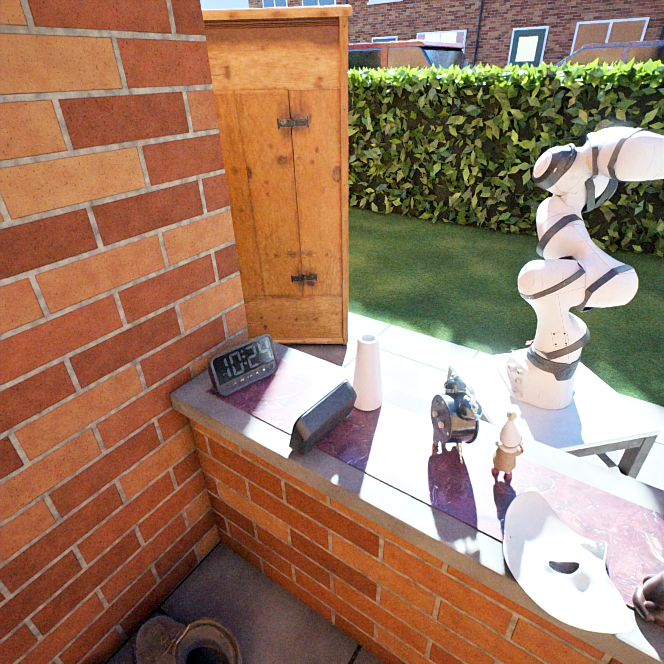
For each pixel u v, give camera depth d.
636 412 1.117
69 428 0.751
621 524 0.629
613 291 0.965
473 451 0.755
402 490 0.688
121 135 0.687
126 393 0.829
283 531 0.960
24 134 0.580
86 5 0.599
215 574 1.146
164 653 0.897
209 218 0.879
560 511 0.650
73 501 0.797
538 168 1.127
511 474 0.705
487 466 0.726
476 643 0.727
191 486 1.061
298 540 0.937
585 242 1.029
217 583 1.125
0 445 0.664
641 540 0.608
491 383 1.233
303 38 1.344
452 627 0.747
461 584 0.679
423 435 0.790
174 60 0.726
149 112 0.715
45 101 0.590
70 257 0.674
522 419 1.105
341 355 2.010
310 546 0.917
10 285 0.616
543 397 1.131
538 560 0.580
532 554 0.585
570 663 0.617
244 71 1.400
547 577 0.566
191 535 1.113
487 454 0.748
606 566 0.577
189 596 1.099
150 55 0.691
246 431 0.812
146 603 1.041
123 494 0.891
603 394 1.181
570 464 0.728
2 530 0.703
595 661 0.586
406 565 0.743
